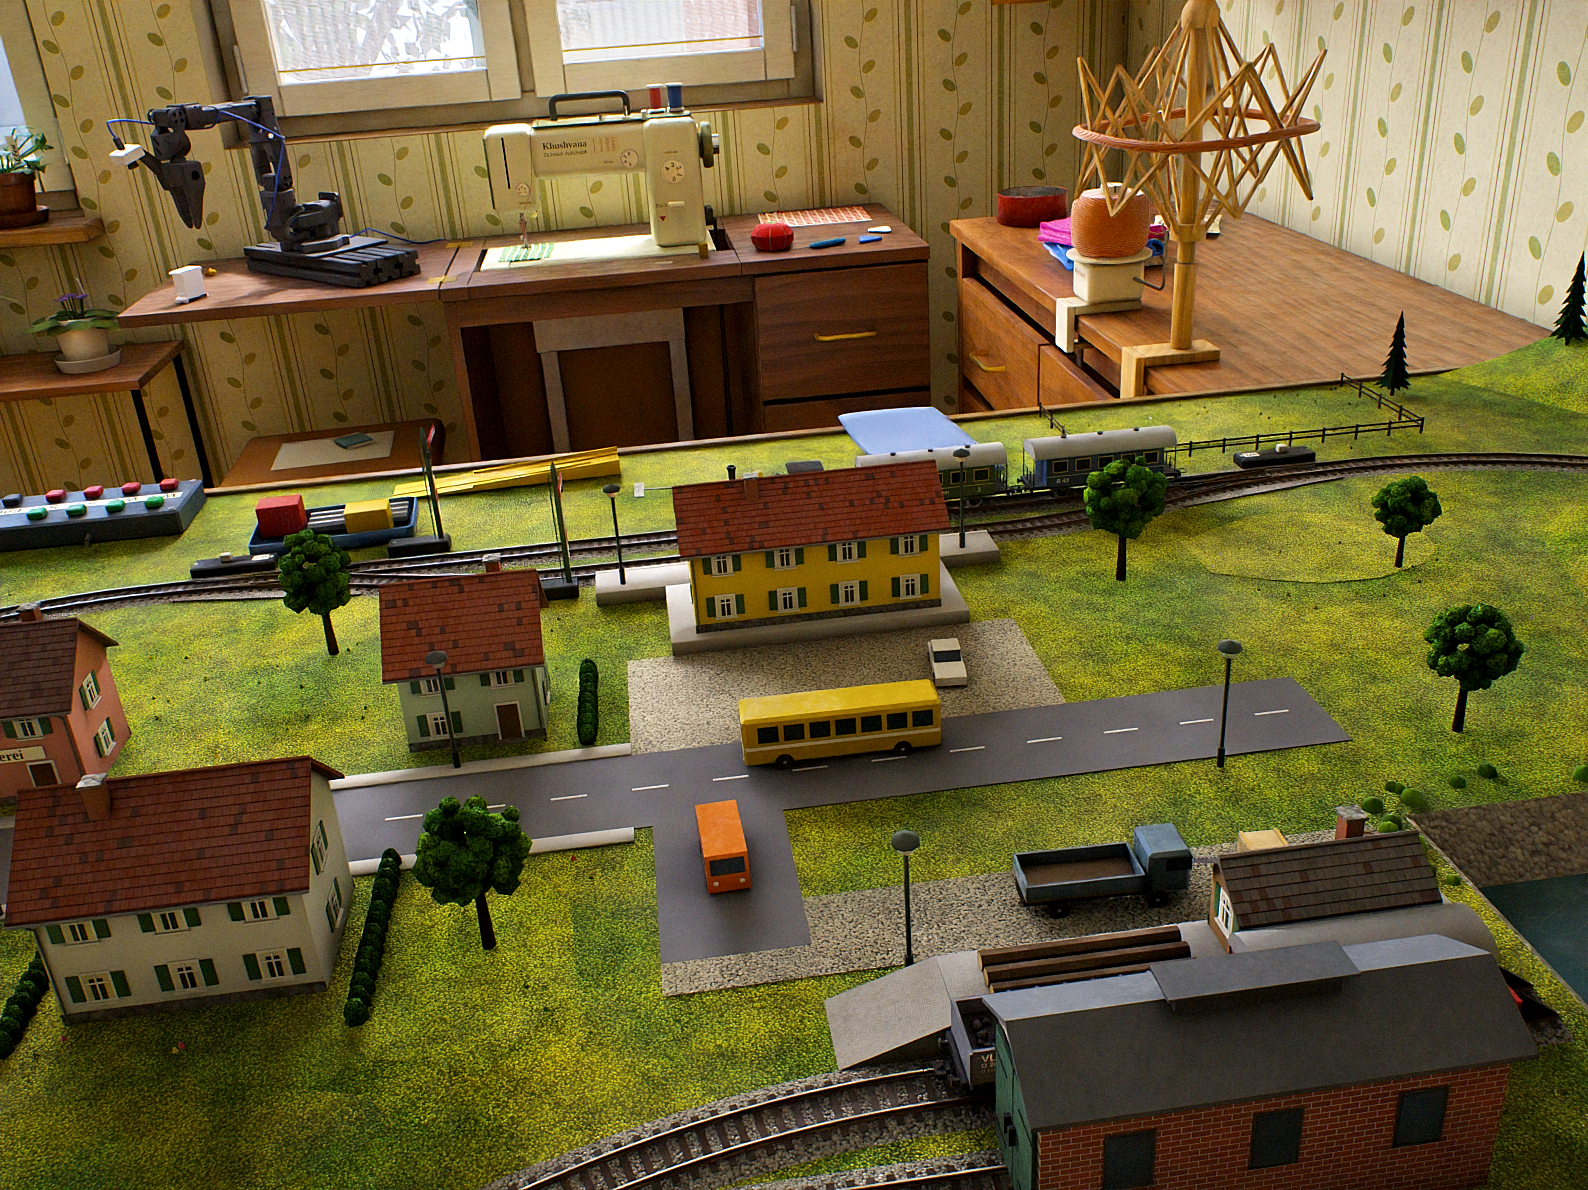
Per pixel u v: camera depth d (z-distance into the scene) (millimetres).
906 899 597
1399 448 1180
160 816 611
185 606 1035
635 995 617
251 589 1052
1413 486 933
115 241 2548
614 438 2802
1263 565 983
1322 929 549
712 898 675
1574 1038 559
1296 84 1979
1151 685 839
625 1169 526
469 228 2617
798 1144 532
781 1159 527
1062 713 814
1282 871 572
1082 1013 474
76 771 791
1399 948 508
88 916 592
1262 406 1302
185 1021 619
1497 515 1039
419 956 650
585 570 1046
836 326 2318
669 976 626
